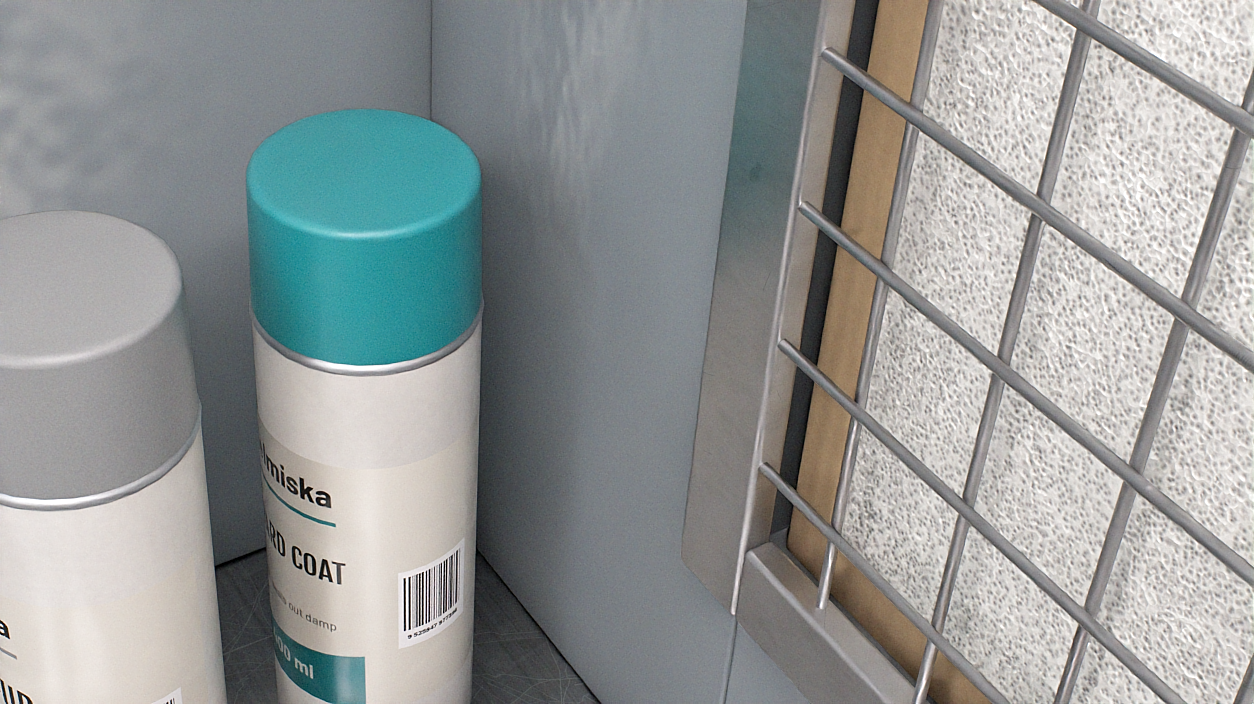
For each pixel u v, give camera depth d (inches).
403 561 21.39
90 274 17.69
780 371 18.04
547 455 23.98
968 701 18.04
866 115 16.70
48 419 17.05
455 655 23.11
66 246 18.01
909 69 16.00
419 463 20.59
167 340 17.51
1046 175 14.12
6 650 19.12
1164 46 13.60
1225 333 12.98
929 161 16.26
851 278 17.63
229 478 25.58
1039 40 14.67
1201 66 13.36
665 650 22.73
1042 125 14.93
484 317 24.38
